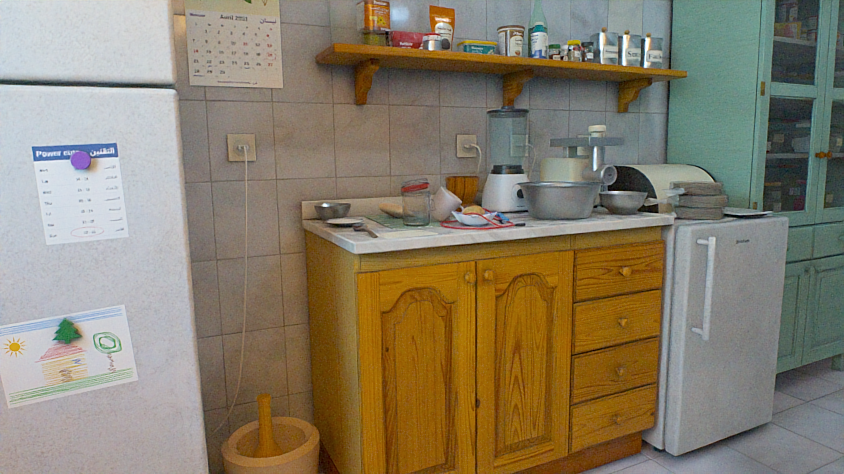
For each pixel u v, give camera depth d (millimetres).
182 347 1045
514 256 1543
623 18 2315
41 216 919
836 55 2280
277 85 1736
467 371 1521
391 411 1442
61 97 910
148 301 1009
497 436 1609
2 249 900
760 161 2121
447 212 1658
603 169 1879
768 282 1955
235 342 1783
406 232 1461
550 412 1688
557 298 1632
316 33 1771
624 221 1676
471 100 2048
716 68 2236
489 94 2078
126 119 956
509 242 1555
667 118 2499
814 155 2274
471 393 1537
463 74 2020
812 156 2271
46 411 957
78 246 949
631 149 2426
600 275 1692
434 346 1467
